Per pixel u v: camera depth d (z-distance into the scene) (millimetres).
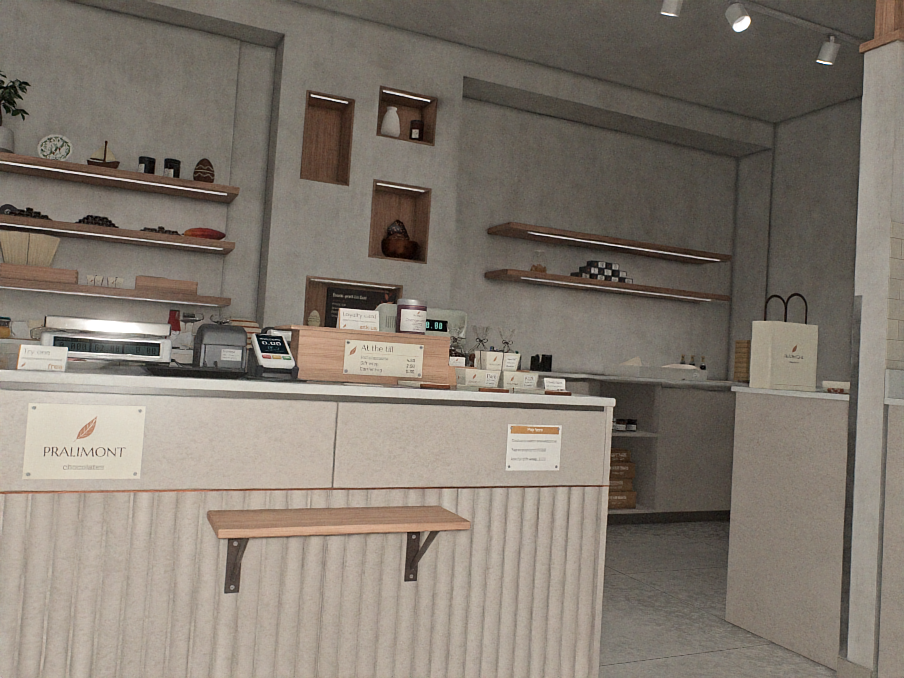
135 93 4352
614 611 3019
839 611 2545
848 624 2456
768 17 4309
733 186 6372
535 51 4978
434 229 4850
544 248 5604
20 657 1399
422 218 4912
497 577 1803
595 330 5782
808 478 2695
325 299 4788
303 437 1616
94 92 4264
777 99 5551
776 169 6037
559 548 1876
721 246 6310
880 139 2483
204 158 4340
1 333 3459
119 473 1464
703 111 5780
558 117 5651
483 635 1802
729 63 4972
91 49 4260
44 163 3875
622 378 4675
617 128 5818
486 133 5416
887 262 2428
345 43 4621
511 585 1819
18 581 1401
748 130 5967
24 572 1412
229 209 4580
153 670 1489
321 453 1631
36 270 3911
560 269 5659
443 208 4878
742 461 2977
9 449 1392
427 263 4828
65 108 4203
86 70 4249
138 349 1985
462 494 1774
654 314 6015
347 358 1896
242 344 1970
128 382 1471
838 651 2480
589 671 1923
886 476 2387
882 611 2365
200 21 4374
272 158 4531
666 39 4676
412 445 1718
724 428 5033
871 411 2439
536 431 1848
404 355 1959
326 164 4800
